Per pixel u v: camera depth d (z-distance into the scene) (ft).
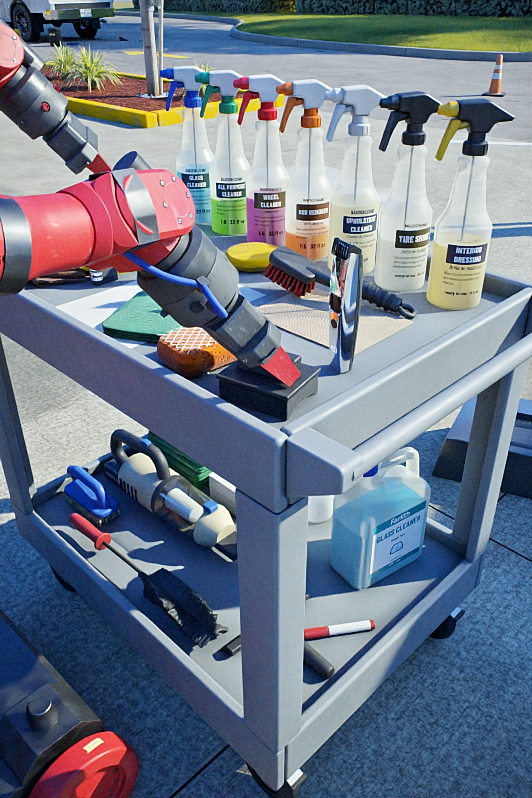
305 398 2.837
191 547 4.772
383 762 4.236
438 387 3.149
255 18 72.780
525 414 6.727
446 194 15.429
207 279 2.296
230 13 85.116
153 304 3.524
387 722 4.464
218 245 4.484
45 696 3.714
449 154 18.957
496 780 4.137
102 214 1.906
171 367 3.021
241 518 2.767
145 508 5.128
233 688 3.819
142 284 2.320
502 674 4.768
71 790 3.529
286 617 2.926
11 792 3.534
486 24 53.598
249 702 3.377
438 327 3.410
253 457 2.539
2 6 55.607
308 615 4.256
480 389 2.812
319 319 3.476
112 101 25.574
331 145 20.072
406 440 2.501
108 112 23.705
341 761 4.243
